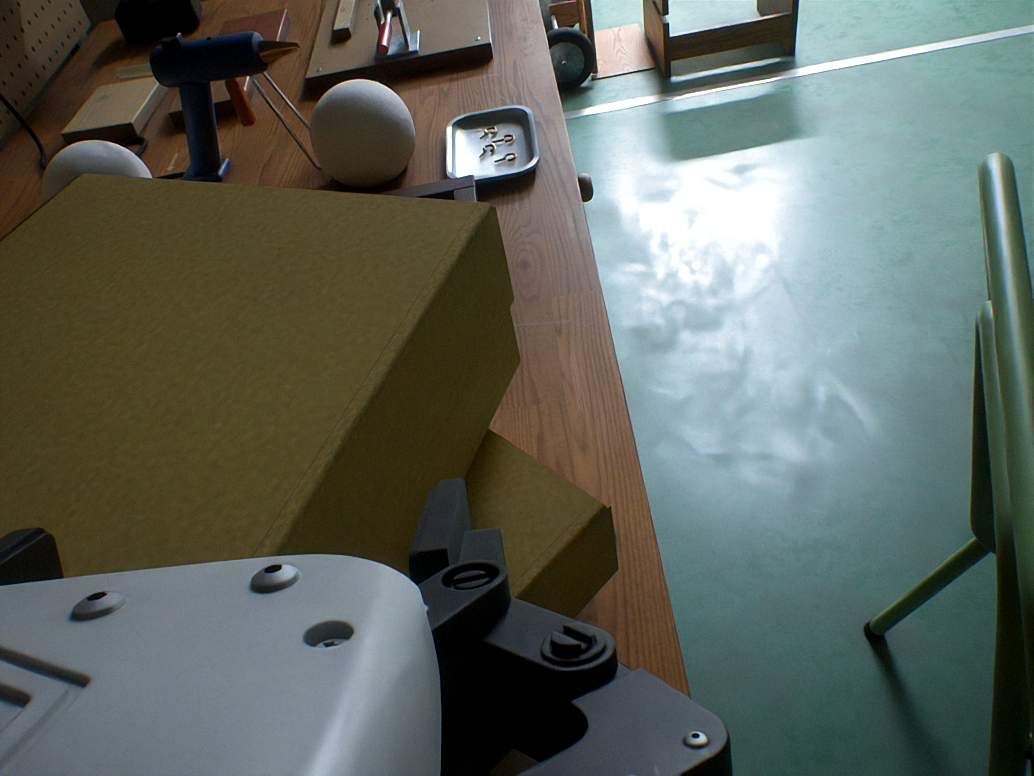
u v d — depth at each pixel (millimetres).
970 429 1510
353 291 272
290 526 207
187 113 796
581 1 2857
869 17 2711
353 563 105
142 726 75
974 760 1129
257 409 239
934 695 1197
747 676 1261
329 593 98
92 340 277
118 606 99
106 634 92
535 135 783
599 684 111
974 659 1223
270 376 249
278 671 82
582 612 441
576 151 2424
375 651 86
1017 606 511
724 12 2920
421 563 136
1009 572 512
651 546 462
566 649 113
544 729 116
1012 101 2232
